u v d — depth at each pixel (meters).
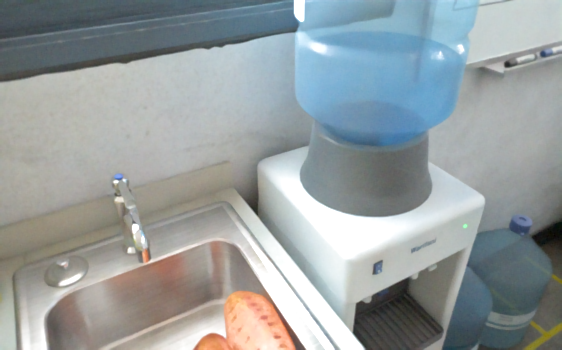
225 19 0.760
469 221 0.778
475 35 1.084
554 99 1.457
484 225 1.636
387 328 0.964
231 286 0.825
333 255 0.696
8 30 0.652
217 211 0.852
